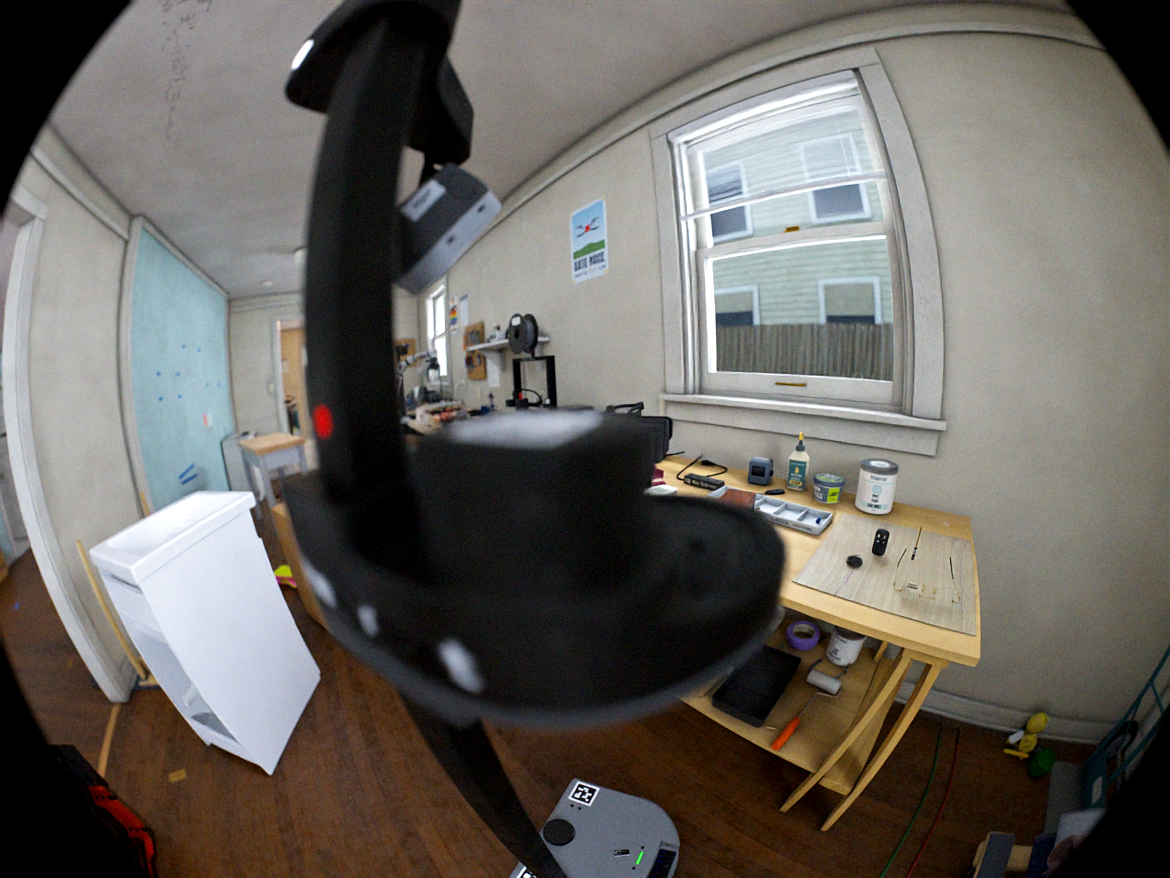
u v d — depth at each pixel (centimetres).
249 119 67.1
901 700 75.0
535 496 8.7
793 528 75.4
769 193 95.7
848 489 96.6
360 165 11.0
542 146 166.2
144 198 58.2
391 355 14.6
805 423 104.7
